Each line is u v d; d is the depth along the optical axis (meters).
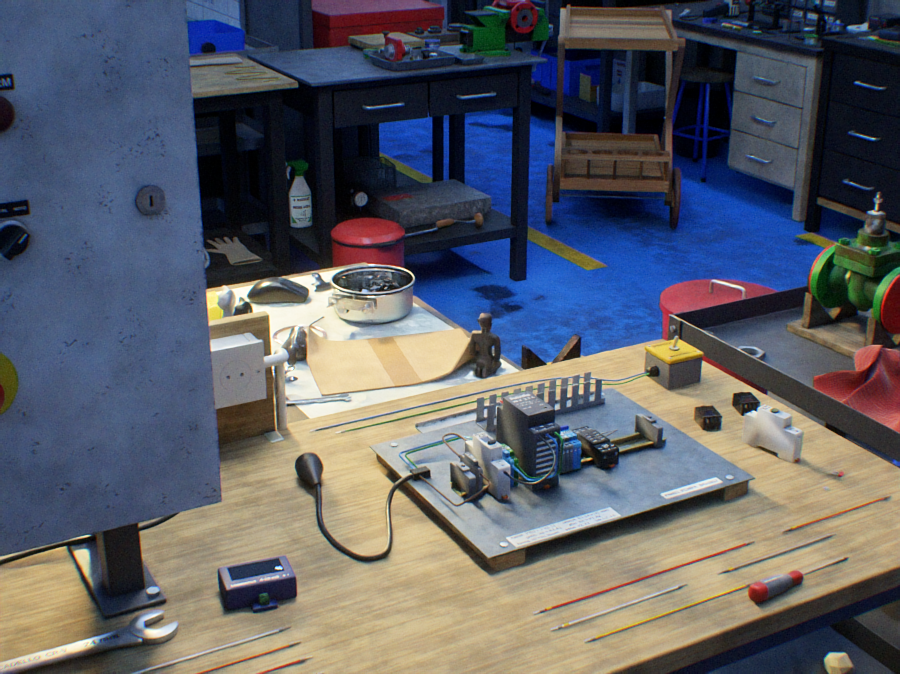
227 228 4.868
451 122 5.145
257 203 5.350
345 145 6.123
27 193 1.011
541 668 1.322
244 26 5.323
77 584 1.462
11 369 1.052
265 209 5.276
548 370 2.026
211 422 1.161
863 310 2.244
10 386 1.056
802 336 2.289
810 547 1.541
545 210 5.805
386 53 4.465
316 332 2.328
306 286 2.551
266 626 1.389
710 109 6.569
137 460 1.137
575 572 1.490
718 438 1.808
